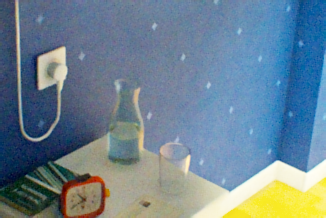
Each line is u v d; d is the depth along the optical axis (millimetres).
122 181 2056
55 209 1943
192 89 2523
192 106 2555
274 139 3042
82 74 2119
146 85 2340
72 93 2115
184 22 2375
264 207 2976
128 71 2257
